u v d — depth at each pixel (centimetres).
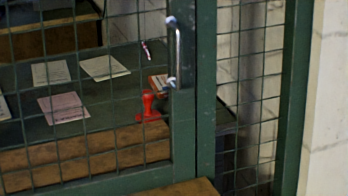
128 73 174.8
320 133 122.9
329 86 118.3
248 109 148.9
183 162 116.2
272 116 137.6
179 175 117.3
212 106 113.8
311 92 119.7
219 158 157.2
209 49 108.1
